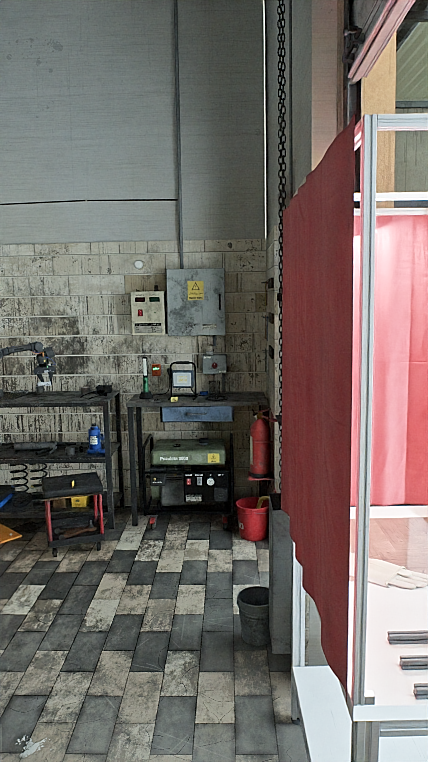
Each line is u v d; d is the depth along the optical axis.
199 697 2.240
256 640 2.571
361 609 1.008
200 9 3.888
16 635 2.678
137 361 4.214
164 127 4.001
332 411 1.087
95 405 3.812
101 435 3.977
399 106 4.715
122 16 3.903
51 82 3.971
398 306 1.940
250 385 4.224
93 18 3.907
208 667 2.426
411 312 1.947
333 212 1.051
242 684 2.313
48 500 3.411
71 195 4.077
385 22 1.449
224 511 3.897
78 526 3.759
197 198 4.065
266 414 3.855
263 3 3.875
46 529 3.712
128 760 1.929
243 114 3.980
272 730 2.058
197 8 3.887
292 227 1.651
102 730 2.070
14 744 2.004
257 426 3.636
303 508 1.443
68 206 4.088
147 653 2.530
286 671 2.390
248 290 4.128
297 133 2.331
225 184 4.048
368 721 1.055
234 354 4.194
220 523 3.999
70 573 3.293
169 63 3.941
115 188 4.065
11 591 3.092
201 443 3.998
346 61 1.813
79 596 3.033
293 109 2.452
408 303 1.942
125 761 1.925
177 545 3.652
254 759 1.926
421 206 3.264
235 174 4.037
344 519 1.045
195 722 2.105
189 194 4.062
